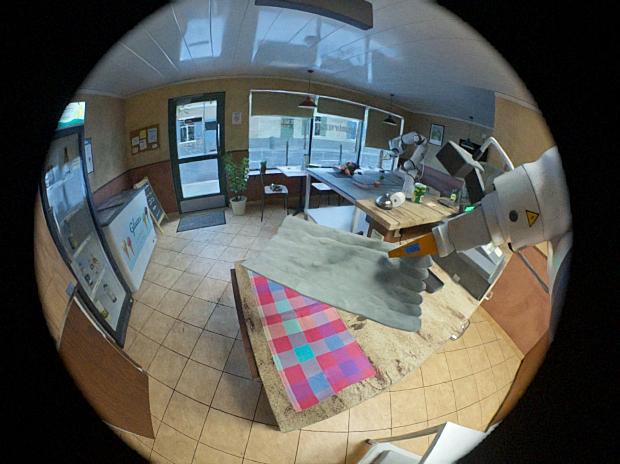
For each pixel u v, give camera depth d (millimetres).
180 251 2257
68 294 363
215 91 2319
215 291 1772
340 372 417
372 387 374
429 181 3902
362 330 533
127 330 1145
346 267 314
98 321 753
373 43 1043
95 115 991
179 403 797
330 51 1410
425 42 717
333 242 350
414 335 503
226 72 2059
